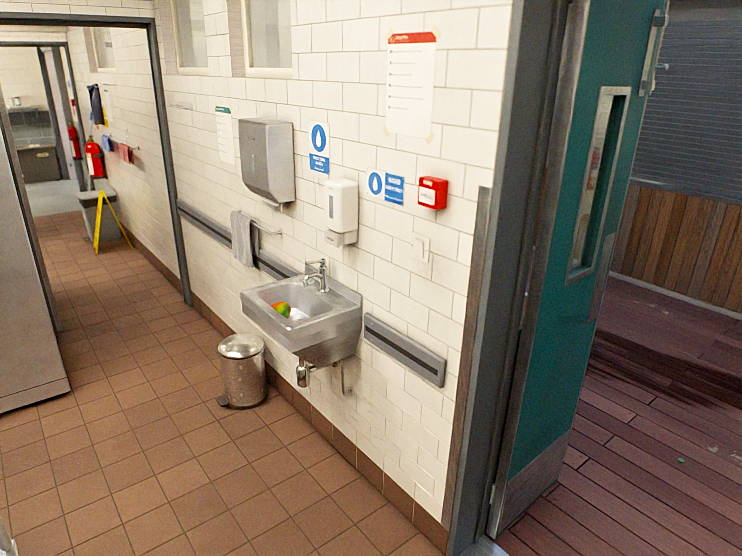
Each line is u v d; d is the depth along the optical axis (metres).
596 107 1.390
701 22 3.564
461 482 1.734
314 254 2.161
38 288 2.503
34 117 8.015
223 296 3.259
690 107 3.798
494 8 1.176
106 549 1.905
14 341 2.508
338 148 1.828
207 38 2.507
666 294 4.275
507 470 1.829
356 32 1.592
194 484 2.234
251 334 2.778
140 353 3.249
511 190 1.330
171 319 3.697
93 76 4.889
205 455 2.407
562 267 1.571
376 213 1.742
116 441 2.475
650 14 1.437
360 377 2.104
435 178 1.445
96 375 3.003
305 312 2.127
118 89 4.195
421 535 2.012
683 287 4.136
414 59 1.421
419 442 1.873
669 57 3.809
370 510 2.126
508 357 1.607
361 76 1.626
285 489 2.224
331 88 1.773
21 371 2.576
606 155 1.594
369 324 1.909
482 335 1.482
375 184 1.703
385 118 1.584
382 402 2.013
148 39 3.158
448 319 1.579
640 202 4.256
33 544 1.907
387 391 1.964
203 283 3.540
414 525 2.050
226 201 2.820
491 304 1.455
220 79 2.498
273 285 2.116
